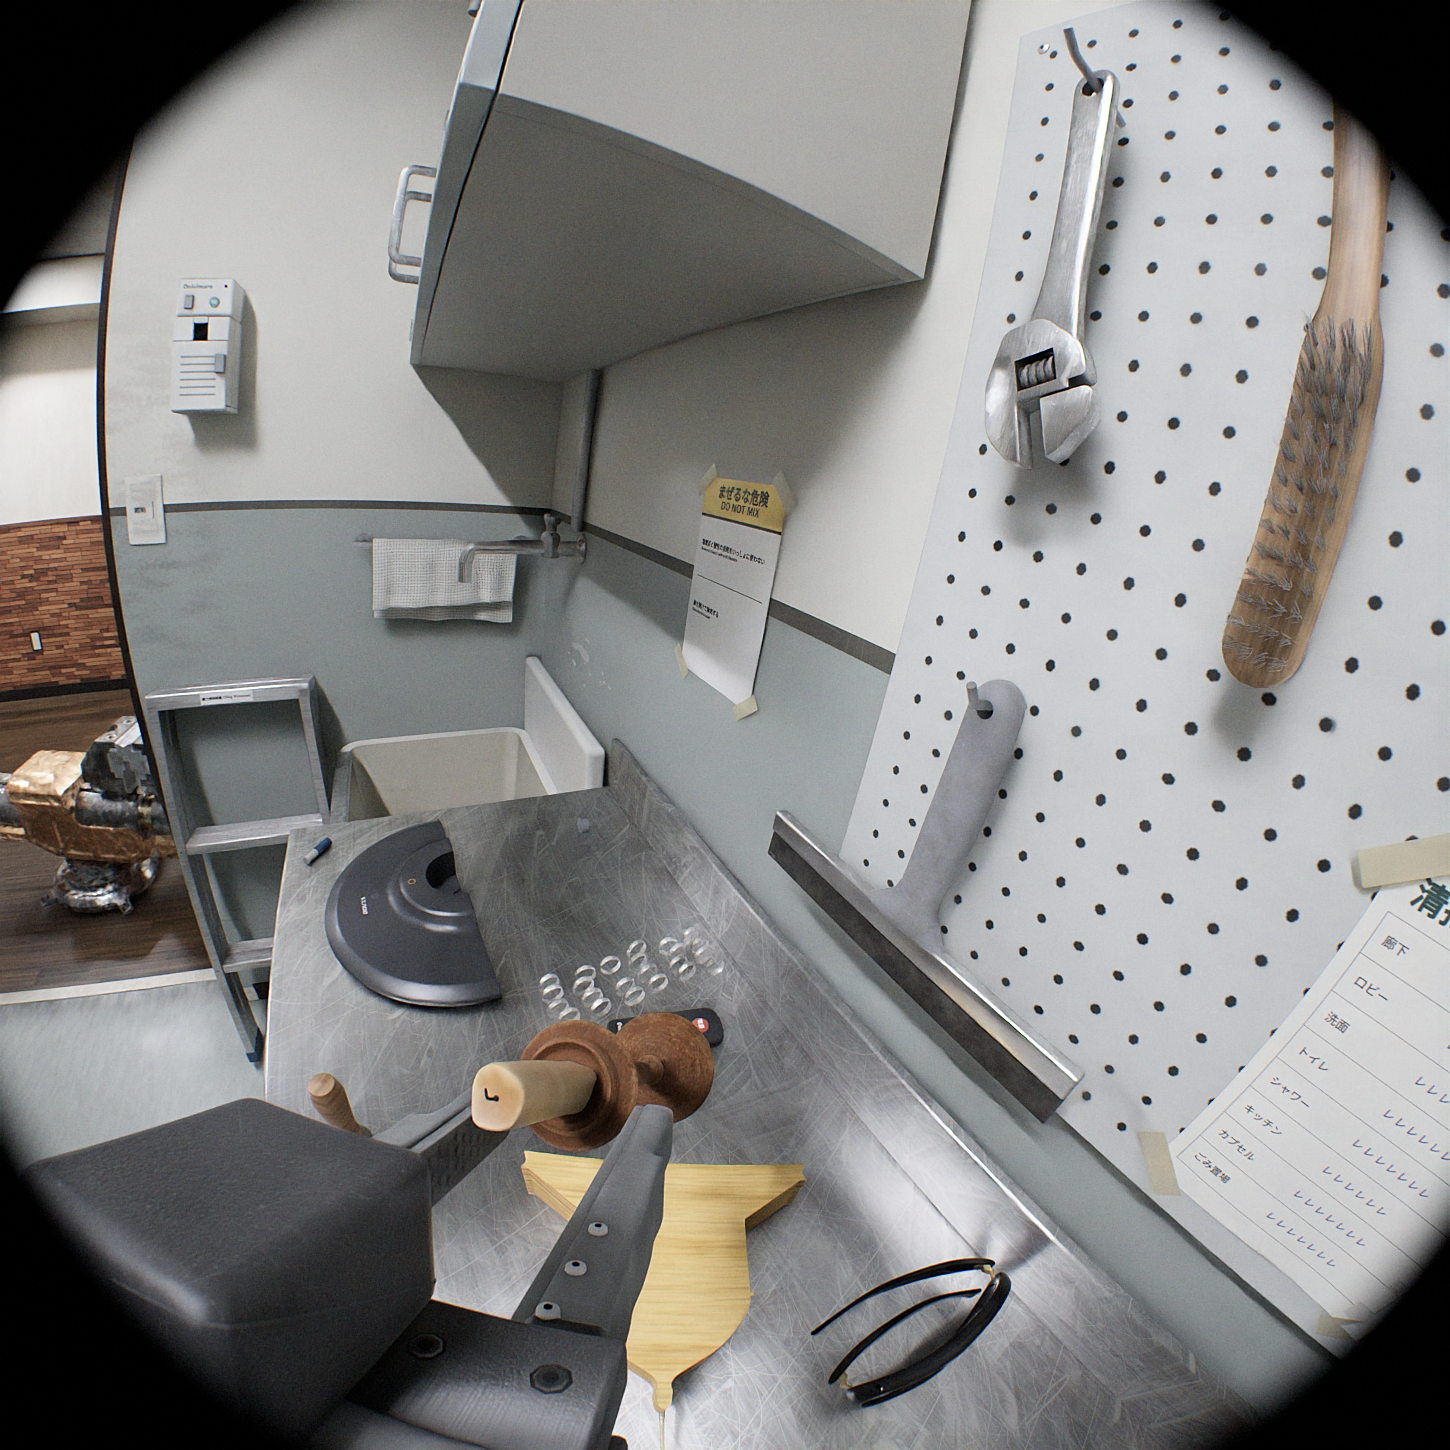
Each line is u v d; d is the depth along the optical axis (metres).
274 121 0.480
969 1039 0.267
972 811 0.266
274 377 0.697
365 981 0.424
